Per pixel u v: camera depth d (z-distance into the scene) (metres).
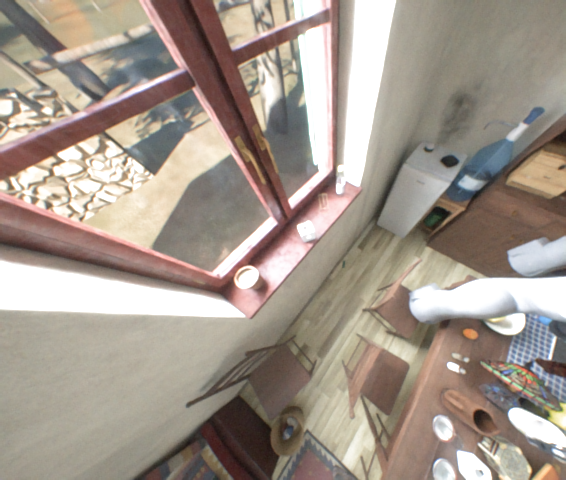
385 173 1.302
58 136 0.230
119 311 0.284
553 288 0.351
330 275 1.768
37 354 0.226
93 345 0.276
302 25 0.398
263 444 1.123
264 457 1.050
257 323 0.837
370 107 0.608
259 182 0.543
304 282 1.135
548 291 0.357
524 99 0.922
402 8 0.432
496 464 0.602
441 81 1.048
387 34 0.449
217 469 0.893
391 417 1.290
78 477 0.418
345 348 1.492
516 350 0.799
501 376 0.626
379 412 1.304
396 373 1.027
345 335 1.536
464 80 0.991
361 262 1.832
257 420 1.263
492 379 0.756
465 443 0.672
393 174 1.593
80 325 0.247
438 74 1.000
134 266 0.401
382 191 1.615
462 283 0.989
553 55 0.780
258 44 0.351
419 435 0.685
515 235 1.227
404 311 1.175
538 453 0.655
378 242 1.930
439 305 0.677
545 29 0.745
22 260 0.249
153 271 0.443
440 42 0.755
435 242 1.759
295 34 0.397
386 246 1.906
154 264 0.419
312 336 1.539
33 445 0.286
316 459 1.201
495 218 1.215
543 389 0.565
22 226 0.242
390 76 0.569
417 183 1.269
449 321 0.866
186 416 0.757
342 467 1.181
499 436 0.665
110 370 0.325
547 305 0.357
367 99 0.594
